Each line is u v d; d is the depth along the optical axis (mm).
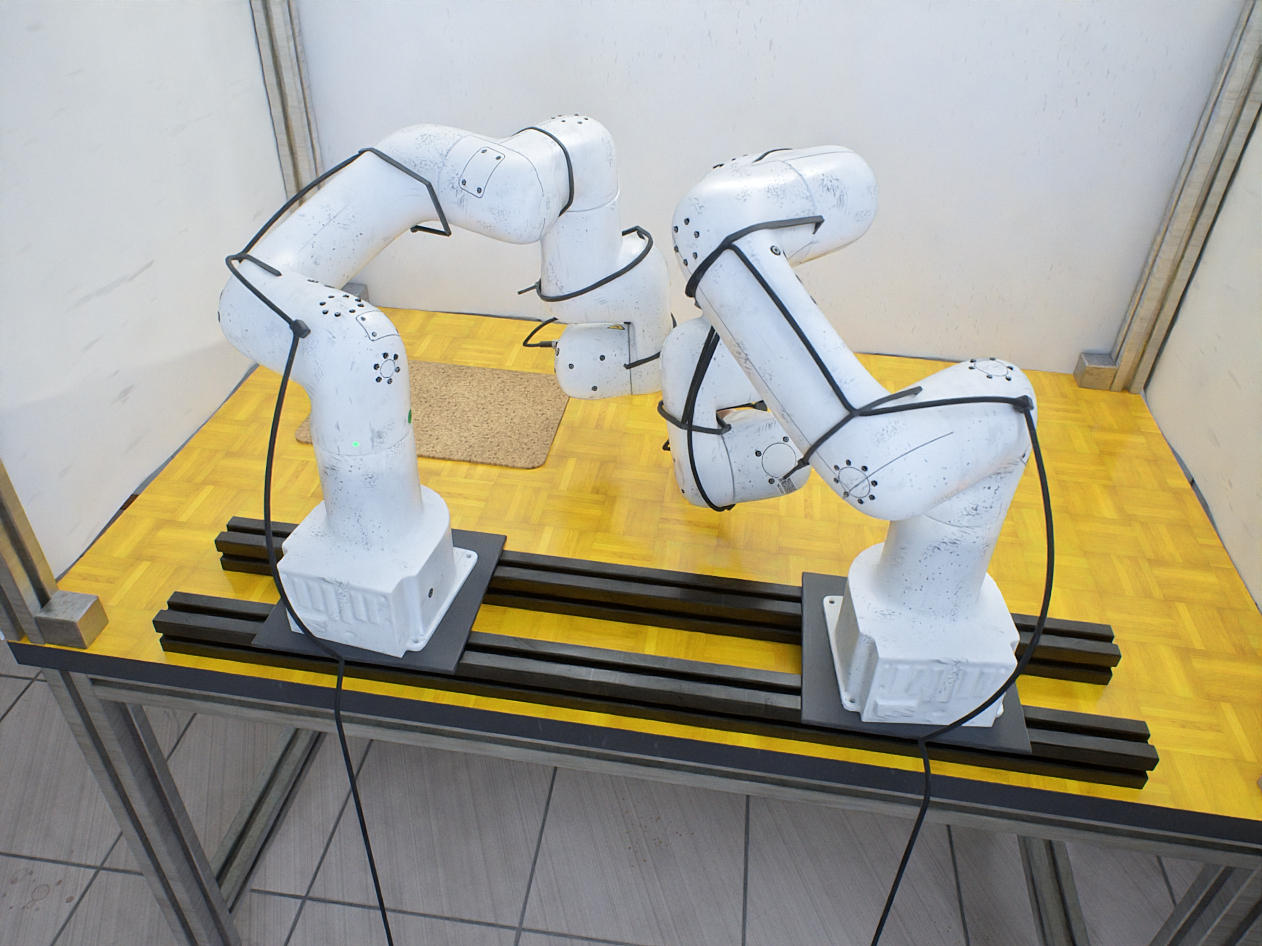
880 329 1314
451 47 1181
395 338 706
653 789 1630
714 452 820
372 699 828
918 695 733
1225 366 1067
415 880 1485
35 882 1466
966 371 642
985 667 712
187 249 1077
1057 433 1183
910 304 1287
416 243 1341
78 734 951
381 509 766
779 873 1511
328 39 1196
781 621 865
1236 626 917
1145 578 970
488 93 1210
